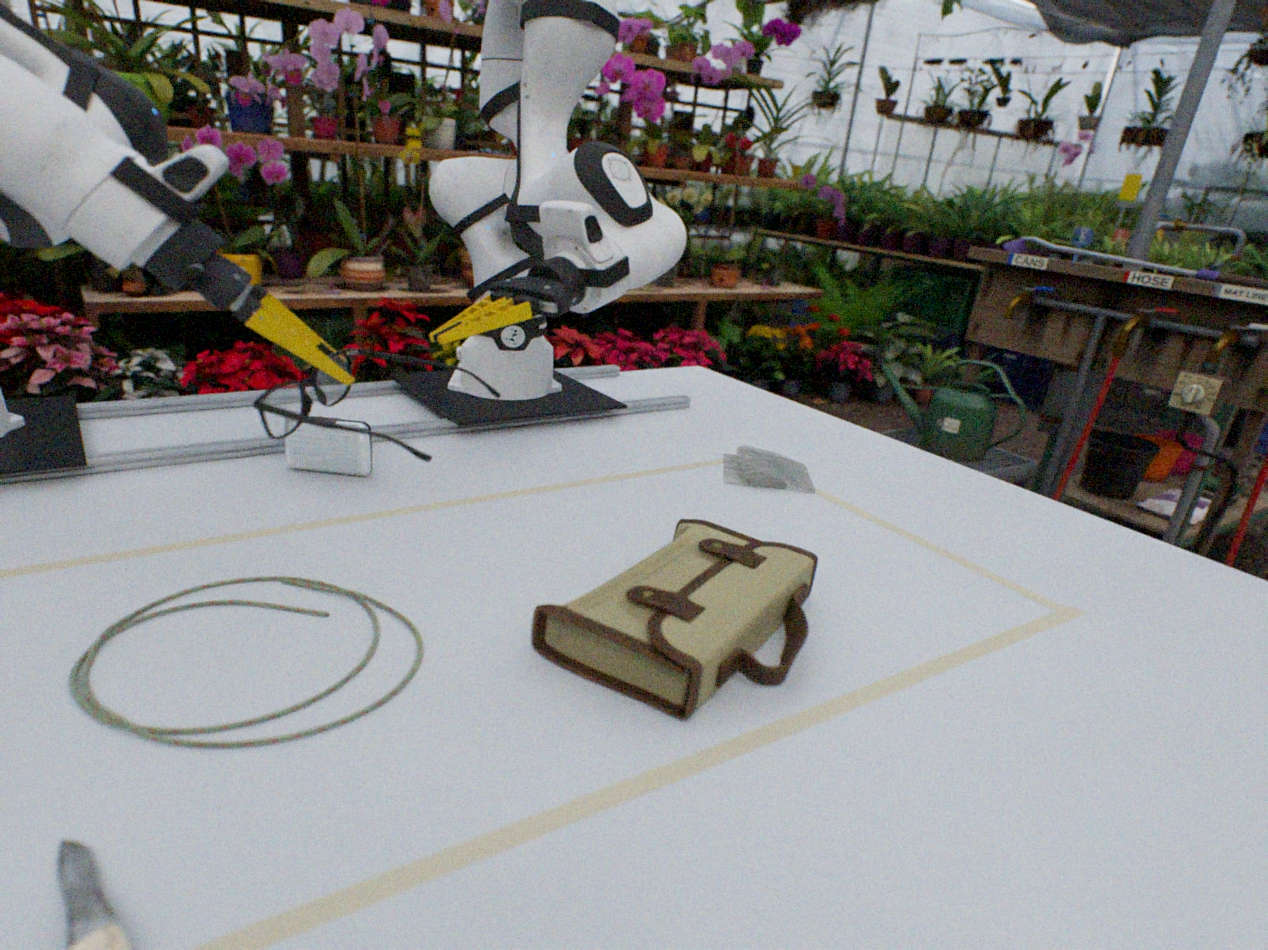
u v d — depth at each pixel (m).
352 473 1.023
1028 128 5.157
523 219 0.966
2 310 2.582
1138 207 10.229
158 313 3.271
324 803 0.518
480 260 1.246
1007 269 2.516
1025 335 2.502
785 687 0.679
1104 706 0.690
